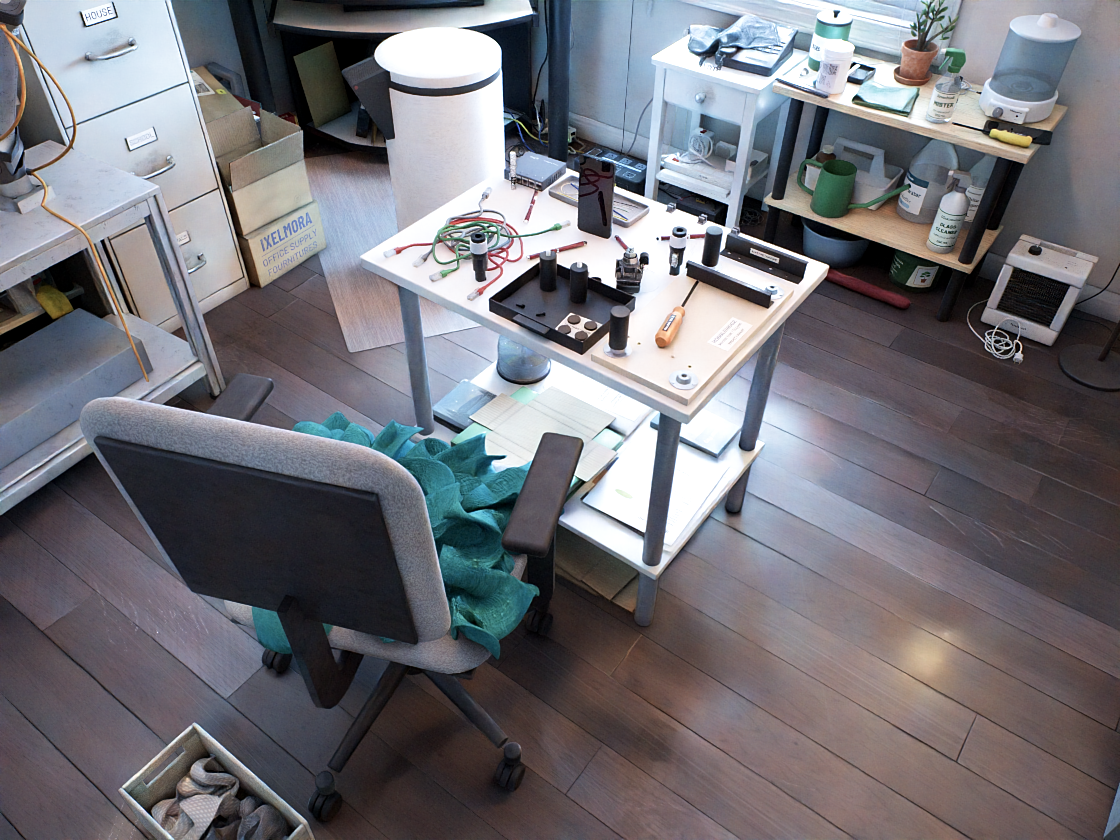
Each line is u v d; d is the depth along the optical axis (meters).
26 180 1.959
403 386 2.524
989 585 2.057
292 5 2.874
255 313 2.757
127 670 1.877
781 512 2.206
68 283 2.476
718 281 1.639
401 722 1.799
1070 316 2.783
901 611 2.003
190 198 2.541
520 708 1.823
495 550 1.469
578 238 1.796
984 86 2.480
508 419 2.067
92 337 2.265
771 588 2.043
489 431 2.035
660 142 3.010
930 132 2.426
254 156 2.612
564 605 2.002
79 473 2.273
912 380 2.566
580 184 1.746
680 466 2.000
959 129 2.414
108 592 2.016
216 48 3.178
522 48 3.375
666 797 1.696
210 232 2.643
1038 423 2.444
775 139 3.045
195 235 2.606
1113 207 2.606
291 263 2.913
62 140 2.195
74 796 1.690
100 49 2.171
